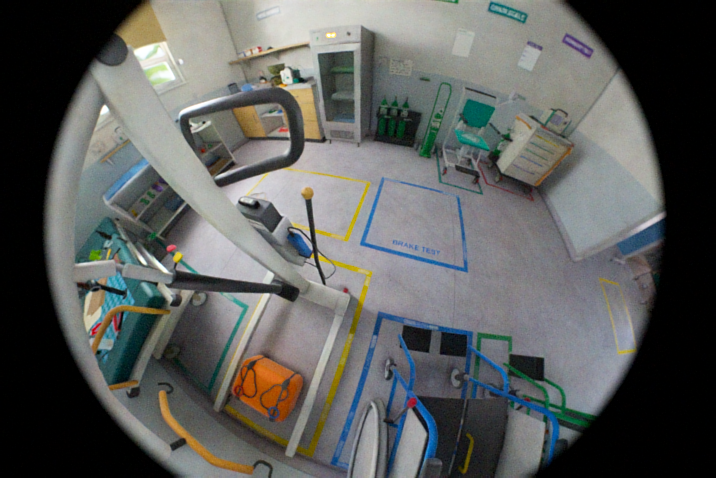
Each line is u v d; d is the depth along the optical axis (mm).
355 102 1599
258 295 1023
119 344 270
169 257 1156
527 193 1670
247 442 410
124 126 89
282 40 1406
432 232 1339
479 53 1041
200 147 1708
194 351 732
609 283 821
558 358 605
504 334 811
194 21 790
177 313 699
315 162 1982
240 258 1190
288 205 1534
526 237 1285
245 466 161
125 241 660
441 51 1184
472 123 1545
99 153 600
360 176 1791
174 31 689
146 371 428
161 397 214
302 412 544
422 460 237
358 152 2120
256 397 523
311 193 443
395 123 2145
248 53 1458
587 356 519
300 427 493
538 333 760
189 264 1130
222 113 1872
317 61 1270
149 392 332
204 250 1222
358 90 1469
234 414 542
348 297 867
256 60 1671
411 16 966
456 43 1053
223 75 1579
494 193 1673
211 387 615
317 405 641
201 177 214
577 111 890
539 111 1184
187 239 1289
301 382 670
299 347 840
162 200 1431
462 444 250
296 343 854
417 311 969
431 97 1679
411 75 1529
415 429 266
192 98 1349
